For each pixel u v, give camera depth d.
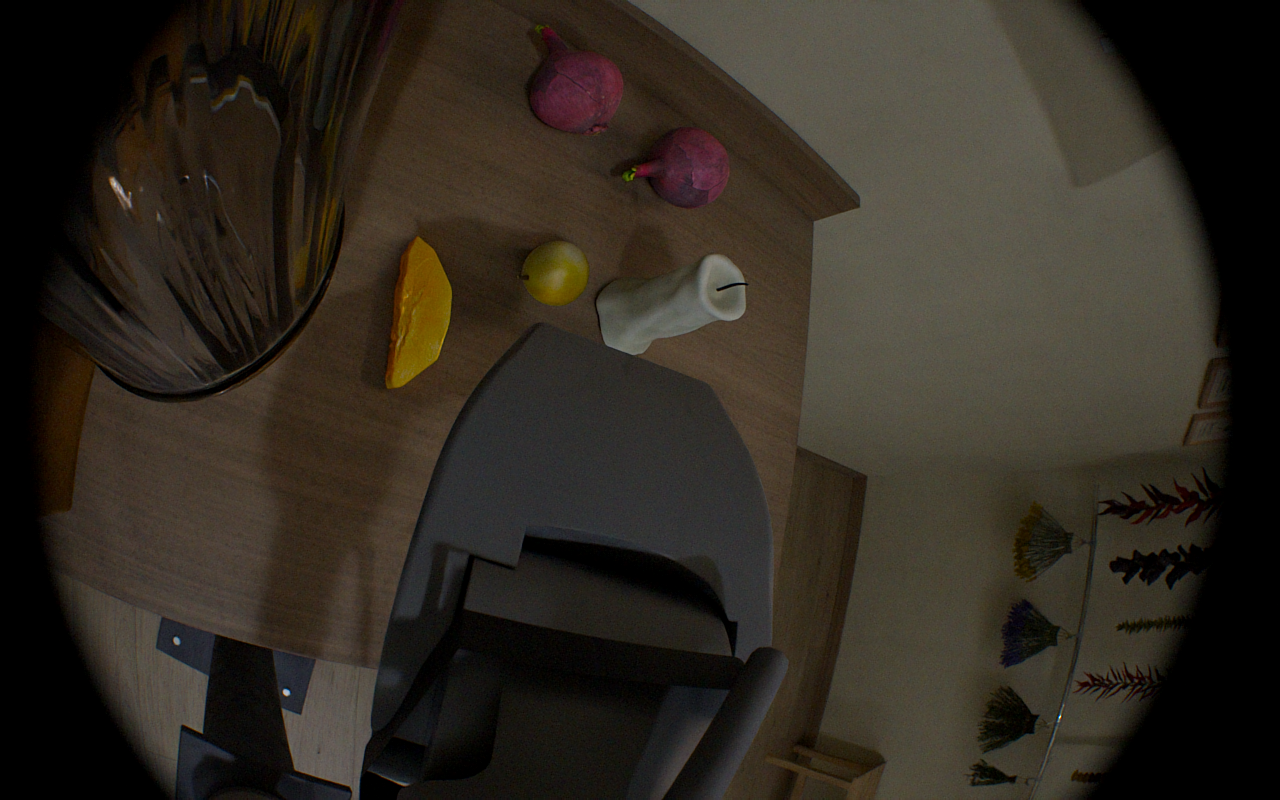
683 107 0.502
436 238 0.355
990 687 1.503
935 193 0.546
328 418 0.304
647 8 0.399
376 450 0.323
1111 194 0.403
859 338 0.991
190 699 0.770
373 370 0.325
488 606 0.095
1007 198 0.502
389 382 0.323
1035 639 1.334
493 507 0.110
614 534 0.117
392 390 0.332
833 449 1.915
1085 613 1.240
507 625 0.089
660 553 0.119
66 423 0.168
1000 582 1.636
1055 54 0.284
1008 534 1.672
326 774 0.942
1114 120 0.308
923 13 0.318
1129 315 0.596
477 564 0.102
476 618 0.088
